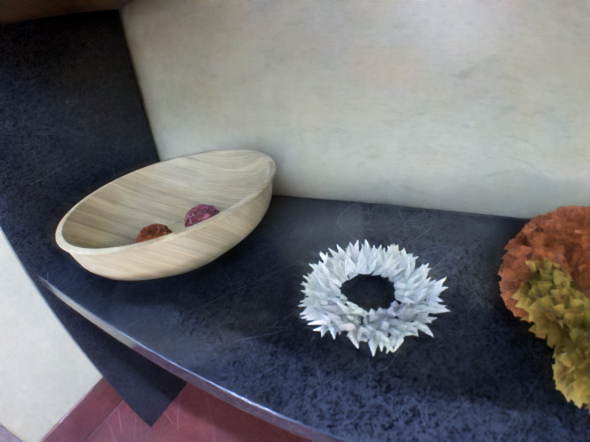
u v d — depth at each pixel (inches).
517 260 7.45
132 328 10.08
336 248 12.61
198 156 17.72
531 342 6.95
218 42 15.14
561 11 7.71
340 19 11.96
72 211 12.91
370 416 6.39
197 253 10.06
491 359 6.91
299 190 17.64
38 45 12.82
